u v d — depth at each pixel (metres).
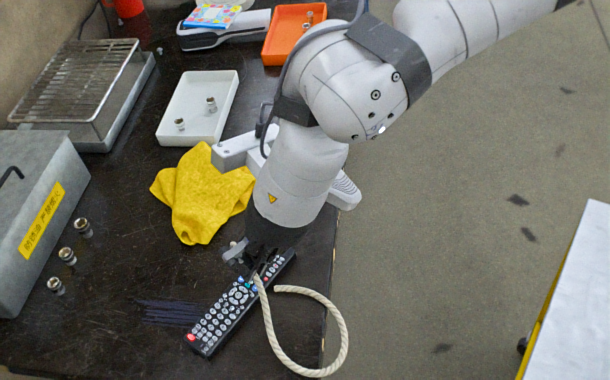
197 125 1.051
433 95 2.184
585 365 0.793
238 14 1.201
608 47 2.196
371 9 2.702
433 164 1.933
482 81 2.190
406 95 0.416
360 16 0.423
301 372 0.665
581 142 1.882
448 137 2.011
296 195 0.511
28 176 0.861
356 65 0.406
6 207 0.821
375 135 0.430
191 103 1.103
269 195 0.527
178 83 1.164
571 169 1.811
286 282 0.776
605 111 1.961
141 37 1.326
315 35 0.423
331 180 0.506
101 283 0.834
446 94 2.175
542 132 1.946
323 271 0.778
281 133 0.488
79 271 0.857
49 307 0.820
